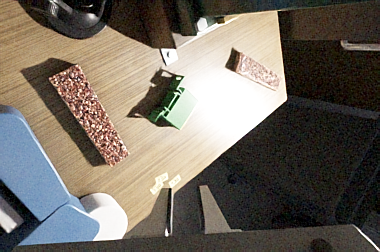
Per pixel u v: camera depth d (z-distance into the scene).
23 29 0.235
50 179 0.251
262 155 1.316
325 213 1.064
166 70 0.339
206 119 0.408
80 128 0.292
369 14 0.359
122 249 0.085
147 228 0.117
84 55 0.273
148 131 0.349
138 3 0.280
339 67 1.410
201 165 0.431
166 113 0.342
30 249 0.088
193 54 0.358
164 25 0.266
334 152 1.105
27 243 0.254
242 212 2.240
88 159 0.308
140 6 0.280
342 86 1.458
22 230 0.263
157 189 0.387
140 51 0.310
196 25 0.246
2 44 0.229
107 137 0.304
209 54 0.375
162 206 0.135
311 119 1.264
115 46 0.290
